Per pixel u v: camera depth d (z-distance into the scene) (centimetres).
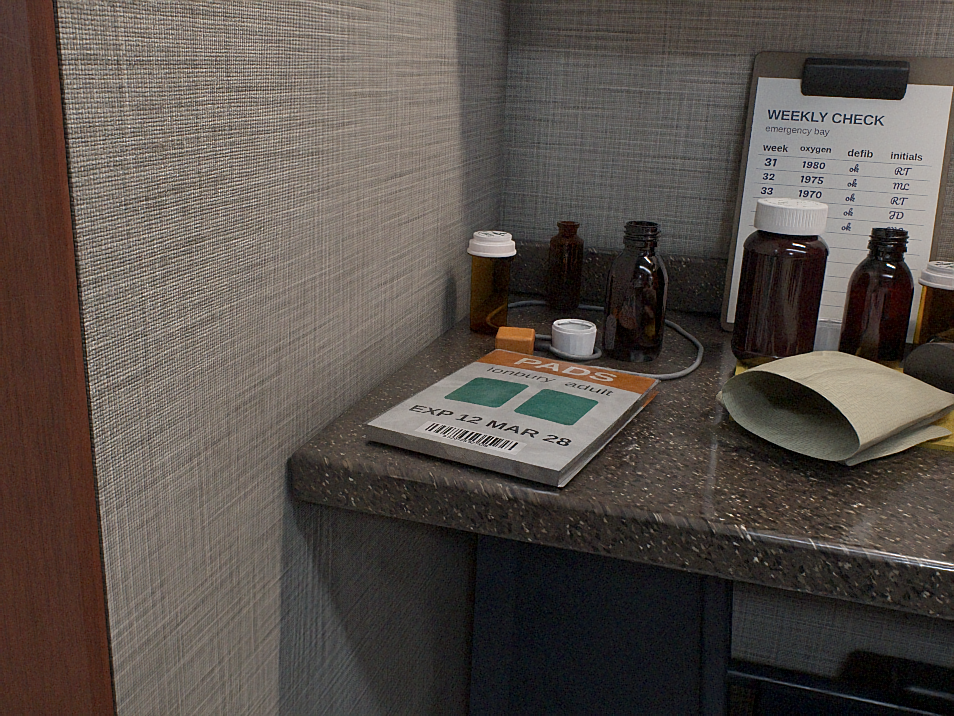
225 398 46.2
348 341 59.7
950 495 51.1
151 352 39.9
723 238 85.2
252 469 49.7
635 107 84.3
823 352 61.0
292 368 52.7
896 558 44.6
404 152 64.8
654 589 75.5
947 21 75.5
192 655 46.2
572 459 50.7
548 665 82.3
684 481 51.5
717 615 71.8
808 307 67.6
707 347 75.9
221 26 41.8
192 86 40.3
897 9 76.3
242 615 50.7
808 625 93.0
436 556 84.7
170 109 39.0
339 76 53.7
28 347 35.2
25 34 31.5
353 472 52.0
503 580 81.9
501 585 82.0
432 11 66.5
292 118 49.0
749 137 79.9
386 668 75.2
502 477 51.0
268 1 45.3
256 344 48.4
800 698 77.6
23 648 39.7
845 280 77.7
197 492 44.8
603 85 84.6
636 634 77.4
